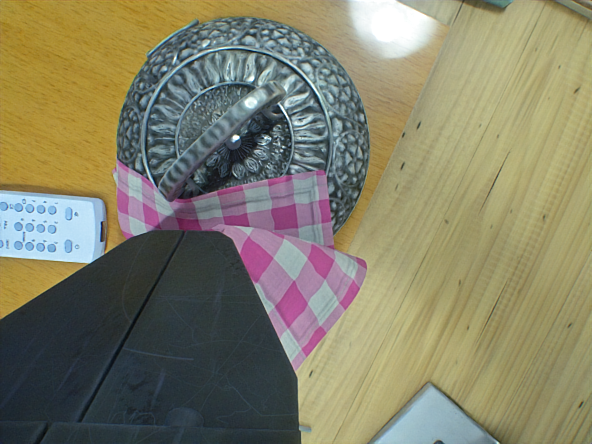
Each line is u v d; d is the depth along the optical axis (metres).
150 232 0.115
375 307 0.335
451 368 0.341
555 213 0.326
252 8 0.307
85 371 0.065
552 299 0.334
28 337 0.073
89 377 0.064
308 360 0.341
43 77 0.312
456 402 0.344
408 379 0.342
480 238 0.329
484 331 0.337
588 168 0.322
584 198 0.325
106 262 0.099
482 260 0.331
